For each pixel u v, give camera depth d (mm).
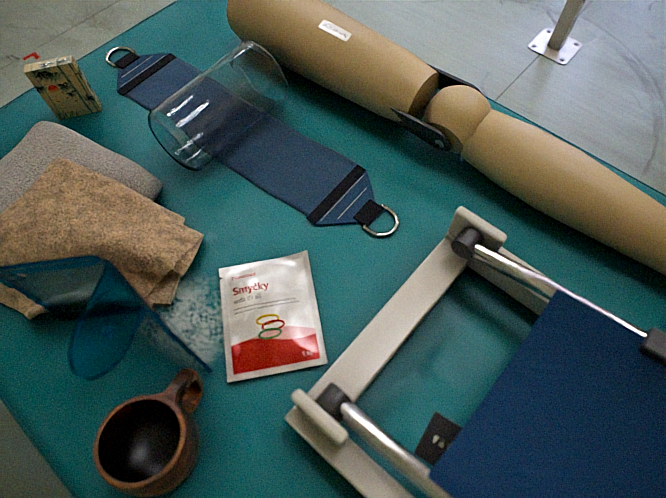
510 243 569
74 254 498
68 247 494
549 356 421
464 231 480
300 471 448
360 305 532
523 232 577
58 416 475
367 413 474
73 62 616
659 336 388
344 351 467
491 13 1780
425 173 624
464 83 587
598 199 514
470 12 1784
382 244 571
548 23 1747
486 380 488
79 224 502
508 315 524
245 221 590
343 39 605
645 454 371
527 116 1511
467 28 1736
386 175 623
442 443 458
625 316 521
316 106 688
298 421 425
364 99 624
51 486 770
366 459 409
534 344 428
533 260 557
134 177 570
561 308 426
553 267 553
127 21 1785
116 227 512
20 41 1738
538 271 498
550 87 1576
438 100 575
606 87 1575
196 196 610
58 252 495
